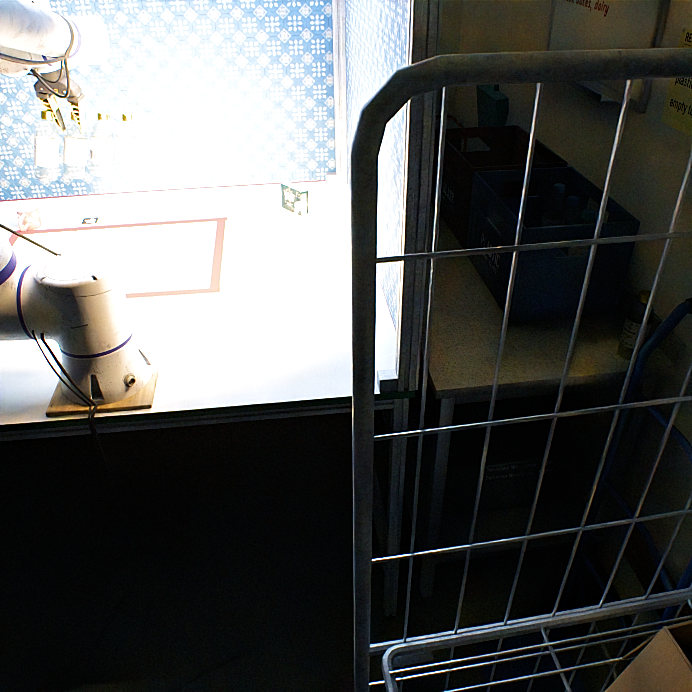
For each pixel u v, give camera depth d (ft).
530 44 7.144
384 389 4.559
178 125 7.434
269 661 5.979
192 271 6.116
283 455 8.241
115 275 4.182
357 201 1.679
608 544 6.398
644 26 4.943
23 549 7.051
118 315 4.277
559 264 5.165
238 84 7.253
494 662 3.261
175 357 4.961
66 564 6.888
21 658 5.999
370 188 1.659
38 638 6.171
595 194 5.651
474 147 9.398
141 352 4.642
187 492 7.738
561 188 5.965
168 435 8.575
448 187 6.874
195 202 7.533
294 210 7.190
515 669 5.848
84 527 7.306
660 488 5.400
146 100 7.232
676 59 1.593
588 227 5.004
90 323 4.145
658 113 4.952
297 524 7.321
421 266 4.012
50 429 4.450
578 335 5.295
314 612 6.399
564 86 6.451
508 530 6.320
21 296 4.061
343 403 4.581
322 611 6.407
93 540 7.154
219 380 4.715
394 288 5.128
